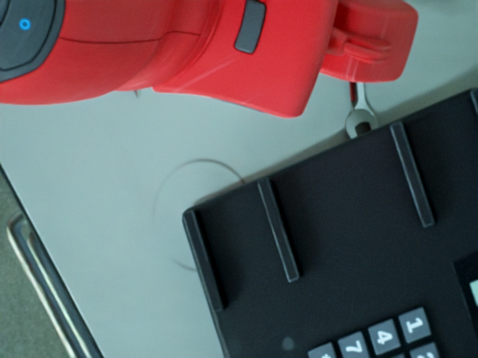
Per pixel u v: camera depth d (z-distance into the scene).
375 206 0.853
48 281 1.135
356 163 0.856
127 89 0.613
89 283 0.898
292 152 0.909
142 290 0.898
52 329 1.808
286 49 0.613
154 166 0.906
